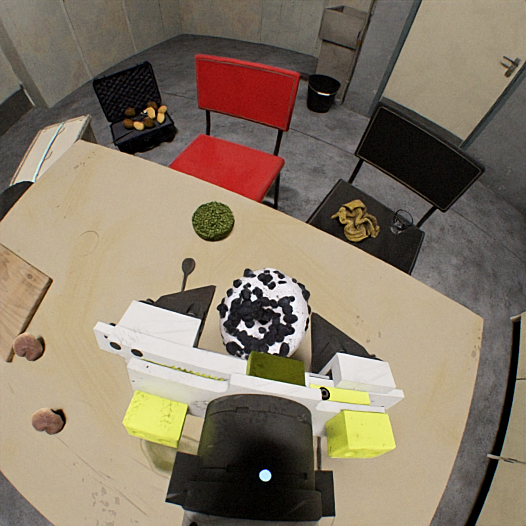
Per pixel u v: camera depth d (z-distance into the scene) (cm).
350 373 13.5
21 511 65.5
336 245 47.5
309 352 39.5
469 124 146.0
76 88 197.4
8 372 32.9
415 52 124.5
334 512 8.1
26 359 34.5
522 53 77.7
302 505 6.8
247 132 167.2
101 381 35.0
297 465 8.1
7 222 45.1
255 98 72.8
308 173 154.0
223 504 6.4
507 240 151.7
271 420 9.2
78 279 41.2
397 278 45.8
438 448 33.7
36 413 27.7
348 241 78.9
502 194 169.1
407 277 46.1
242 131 167.4
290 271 44.7
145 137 145.2
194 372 11.4
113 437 31.8
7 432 28.7
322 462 32.9
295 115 180.9
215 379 11.7
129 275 42.3
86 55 180.3
